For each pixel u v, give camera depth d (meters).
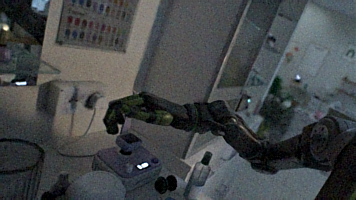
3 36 0.409
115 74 0.765
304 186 3.162
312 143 0.482
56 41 0.552
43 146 0.638
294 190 2.942
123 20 0.688
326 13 5.726
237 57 1.164
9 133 0.555
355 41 5.610
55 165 0.596
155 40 0.857
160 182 0.642
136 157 0.666
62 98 0.591
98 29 0.631
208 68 0.809
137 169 0.621
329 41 5.801
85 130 0.763
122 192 0.474
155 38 0.852
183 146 0.891
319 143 0.461
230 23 0.759
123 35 0.714
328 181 0.395
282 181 3.034
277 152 0.643
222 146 1.167
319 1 5.489
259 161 0.696
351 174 0.355
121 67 0.774
